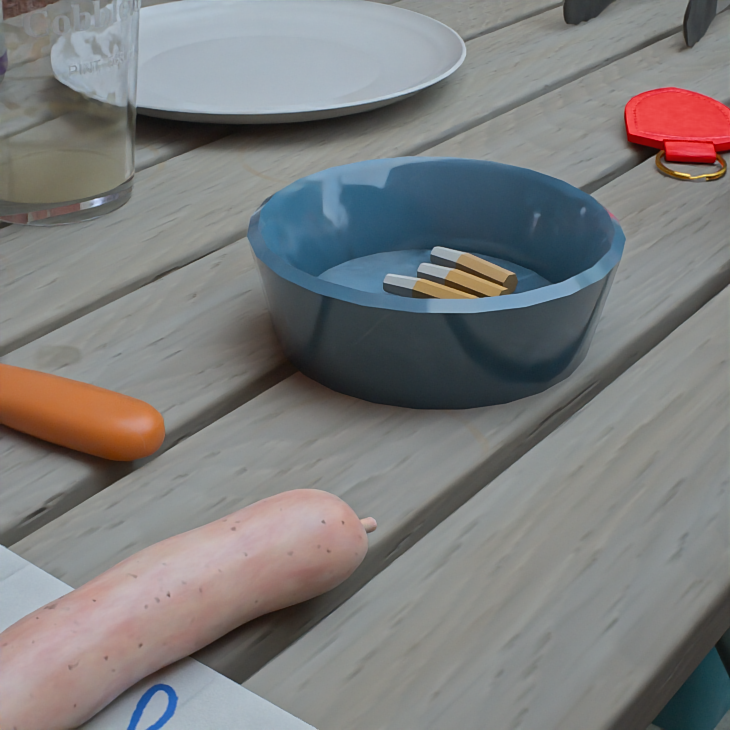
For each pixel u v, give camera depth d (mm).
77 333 435
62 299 456
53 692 264
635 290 463
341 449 376
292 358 415
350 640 307
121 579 286
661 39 753
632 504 353
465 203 466
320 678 296
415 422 389
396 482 362
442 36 676
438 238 471
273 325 426
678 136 579
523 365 390
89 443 365
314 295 382
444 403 393
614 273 402
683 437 382
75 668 268
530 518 348
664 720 1266
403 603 319
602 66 705
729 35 745
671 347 428
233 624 298
